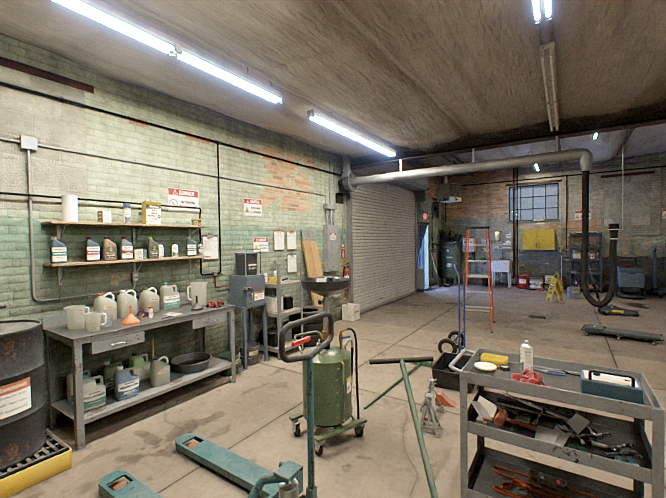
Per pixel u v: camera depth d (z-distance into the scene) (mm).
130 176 3617
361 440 2771
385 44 2972
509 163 5168
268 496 1920
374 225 8105
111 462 2539
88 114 3295
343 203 7084
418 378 3987
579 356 4641
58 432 2954
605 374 1741
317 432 2896
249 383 3916
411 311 7687
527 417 2059
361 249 7595
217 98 3940
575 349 4931
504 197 11482
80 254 3243
